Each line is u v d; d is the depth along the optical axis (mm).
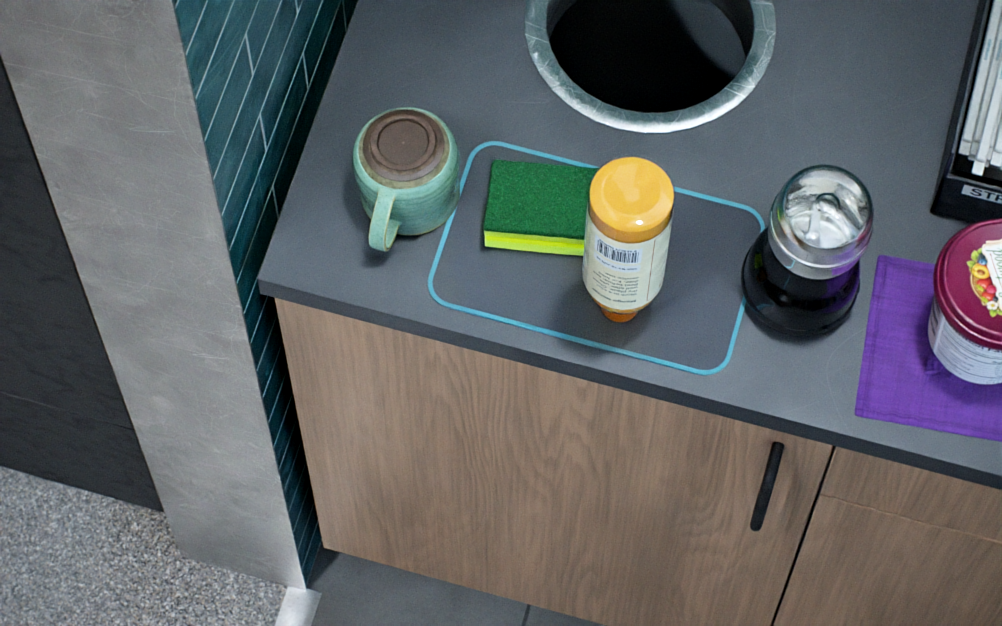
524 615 2887
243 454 2515
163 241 2077
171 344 2290
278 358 2392
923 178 2150
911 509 2214
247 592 2897
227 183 2001
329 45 2248
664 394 2084
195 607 2889
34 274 2329
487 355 2170
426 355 2210
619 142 2163
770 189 2145
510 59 2197
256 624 2881
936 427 2054
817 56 2200
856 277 2054
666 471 2299
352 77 2189
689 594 2598
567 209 2085
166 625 2880
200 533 2807
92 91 1857
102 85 1843
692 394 2068
